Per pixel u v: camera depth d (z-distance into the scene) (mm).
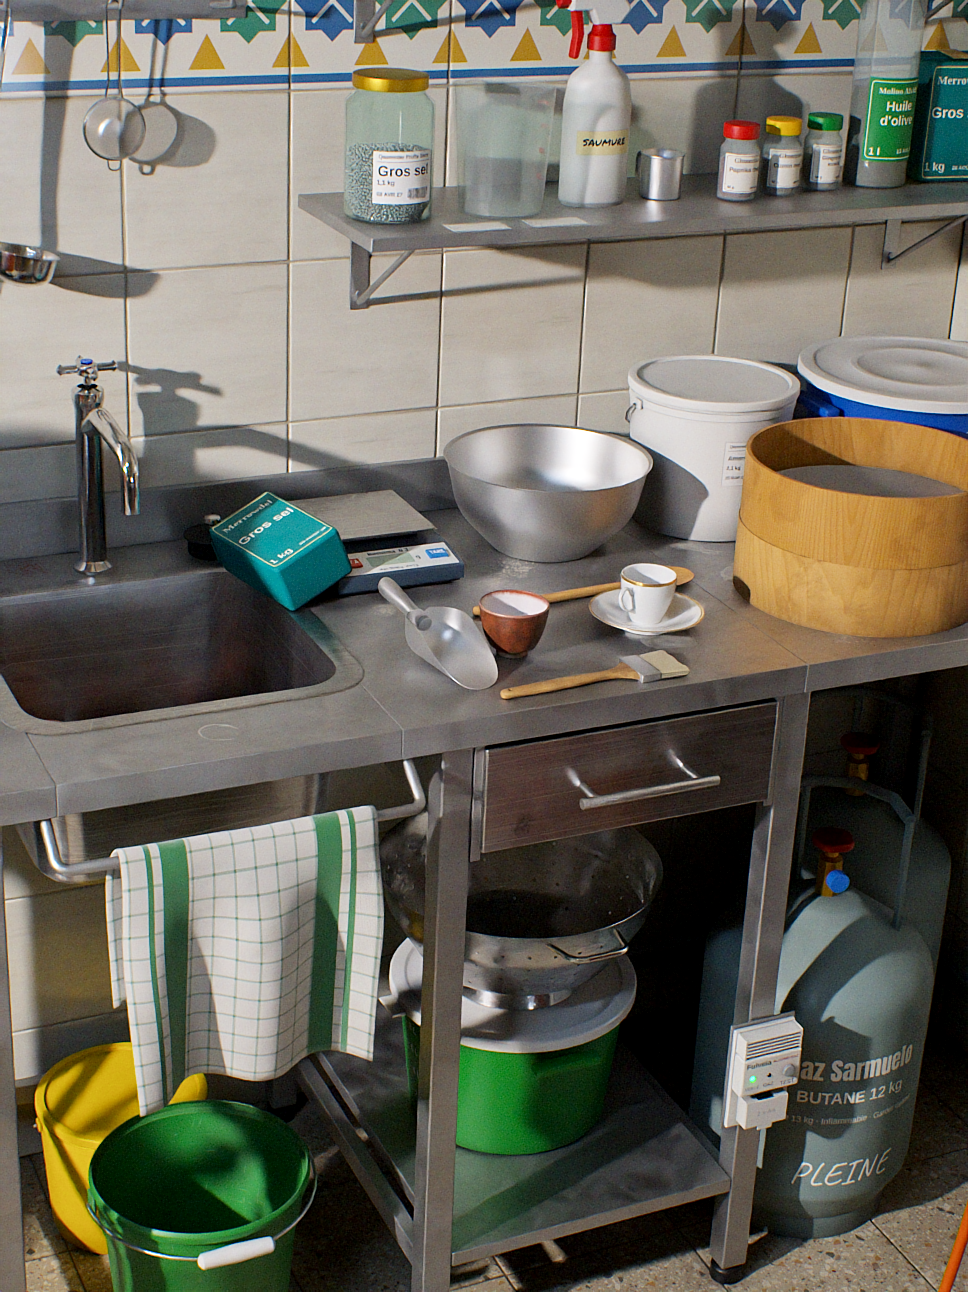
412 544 2580
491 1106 2664
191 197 2505
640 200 2610
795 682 2396
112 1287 2703
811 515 2441
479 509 2593
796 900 2759
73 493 2587
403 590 2541
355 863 2173
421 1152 2473
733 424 2658
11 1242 2256
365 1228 2827
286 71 2495
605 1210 2616
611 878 2787
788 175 2654
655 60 2690
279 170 2538
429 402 2742
